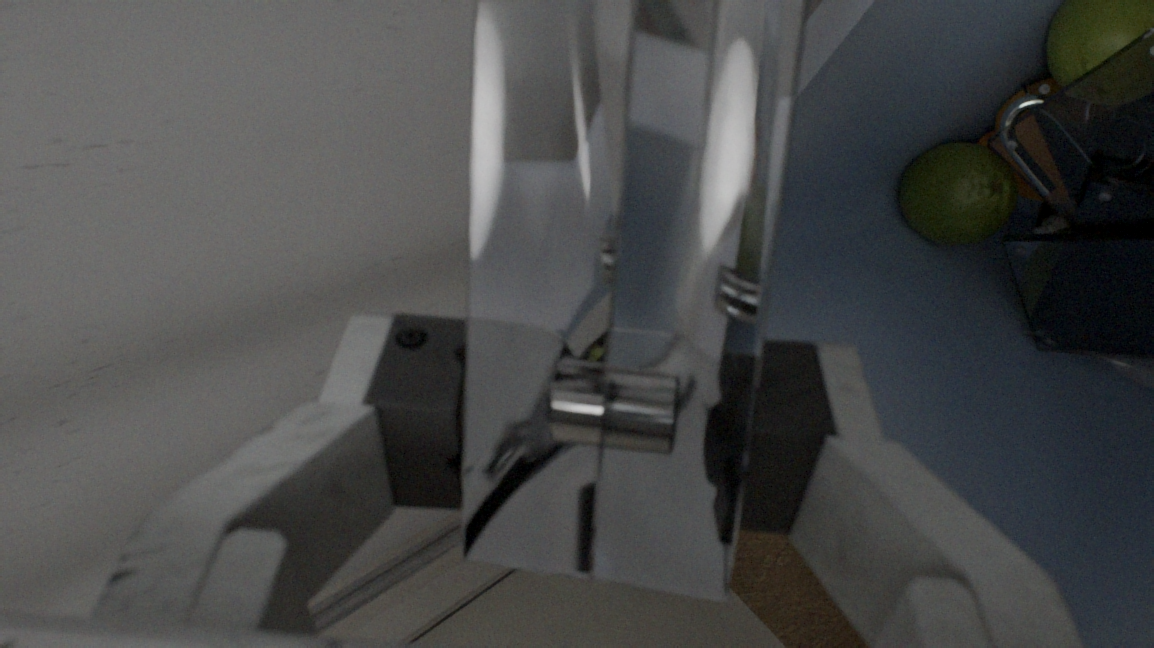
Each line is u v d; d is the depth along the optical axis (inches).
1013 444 16.76
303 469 3.09
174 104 12.06
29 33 10.09
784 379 3.57
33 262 11.96
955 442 16.06
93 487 16.76
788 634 34.71
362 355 3.57
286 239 15.33
